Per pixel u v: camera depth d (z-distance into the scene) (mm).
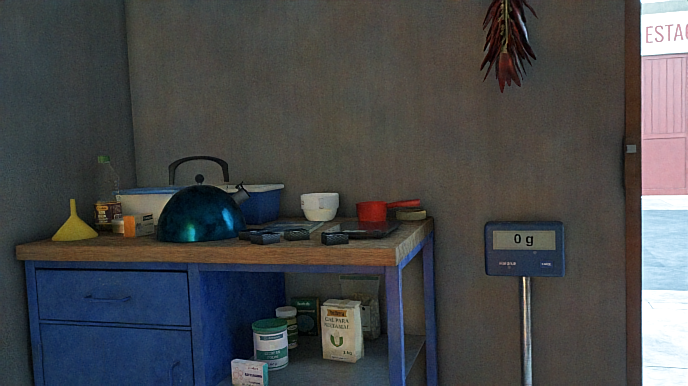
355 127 1981
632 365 1809
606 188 1789
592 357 1841
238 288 1792
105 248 1590
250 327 1865
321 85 2001
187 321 1572
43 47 1807
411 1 1897
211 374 1633
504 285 1894
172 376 1557
